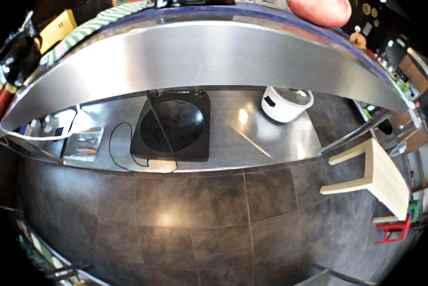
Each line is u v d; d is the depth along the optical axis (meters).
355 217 0.564
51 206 0.424
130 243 0.495
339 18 0.062
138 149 0.518
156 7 0.069
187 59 0.071
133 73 0.072
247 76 0.088
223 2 0.070
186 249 0.530
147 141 0.549
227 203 0.693
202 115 0.616
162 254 0.492
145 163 0.587
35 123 0.583
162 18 0.056
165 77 0.082
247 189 0.738
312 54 0.065
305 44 0.058
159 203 0.664
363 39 0.128
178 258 0.490
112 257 0.392
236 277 0.423
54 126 0.634
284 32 0.053
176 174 0.761
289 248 0.525
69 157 0.511
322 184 0.747
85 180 0.653
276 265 0.460
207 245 0.554
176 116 0.659
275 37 0.057
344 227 0.539
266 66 0.079
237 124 0.722
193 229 0.603
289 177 0.778
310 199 0.697
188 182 0.743
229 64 0.077
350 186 0.466
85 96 0.078
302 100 0.556
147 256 0.466
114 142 0.626
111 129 0.664
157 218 0.616
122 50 0.054
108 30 0.059
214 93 0.827
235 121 0.730
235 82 0.093
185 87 1.120
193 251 0.527
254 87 1.168
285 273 0.407
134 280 0.314
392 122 1.154
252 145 0.665
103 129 0.660
